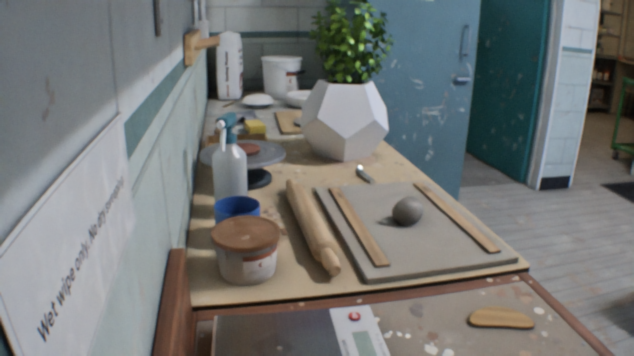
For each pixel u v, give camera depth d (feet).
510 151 10.766
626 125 17.708
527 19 9.551
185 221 2.750
